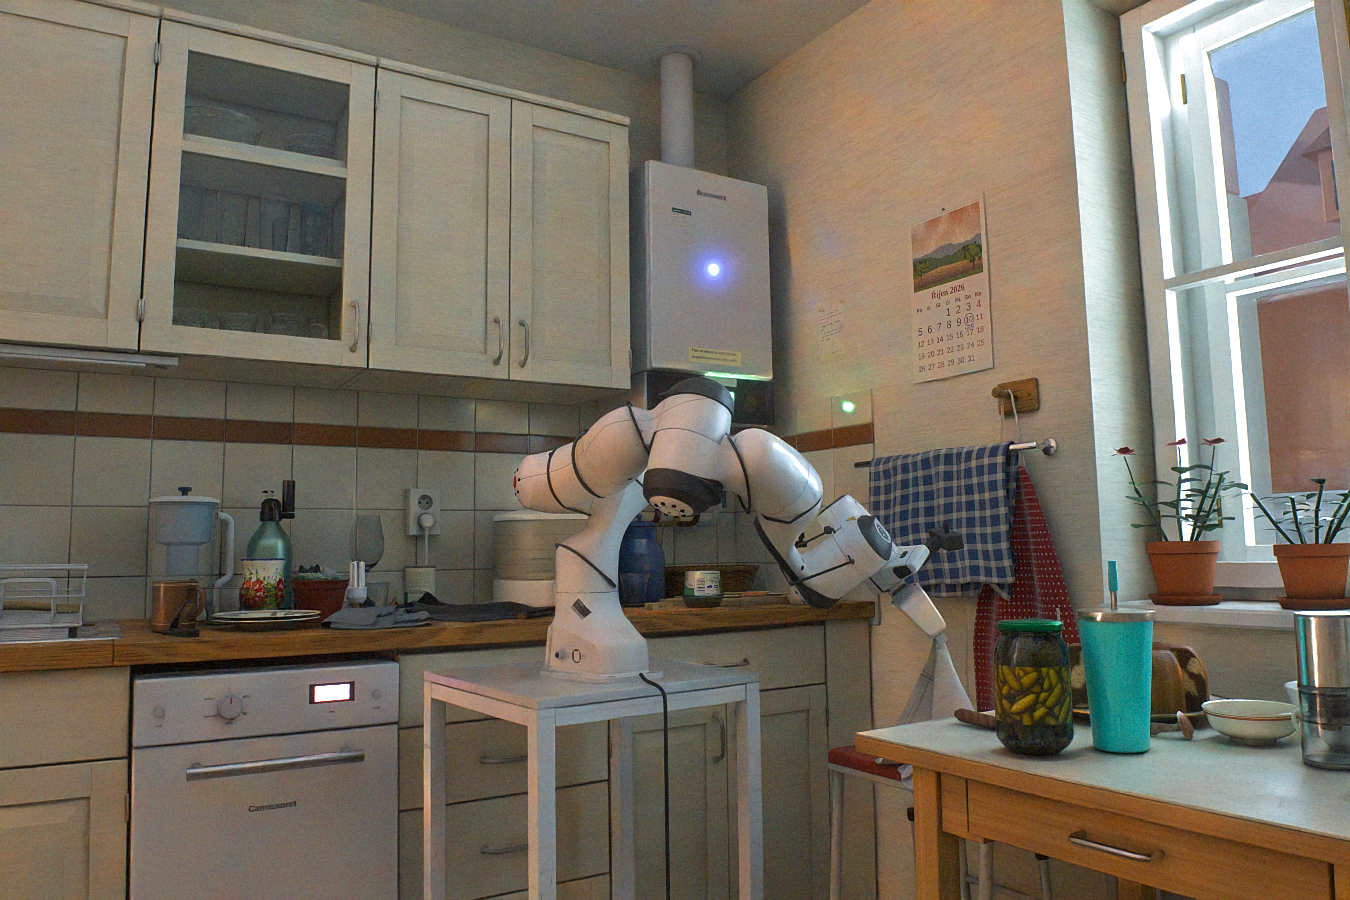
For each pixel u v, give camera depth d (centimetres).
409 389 237.9
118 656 154.3
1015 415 203.2
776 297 283.7
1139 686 121.9
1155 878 104.9
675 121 276.4
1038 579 194.2
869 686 241.4
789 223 279.9
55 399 203.8
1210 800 98.8
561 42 273.4
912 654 231.3
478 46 266.4
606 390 244.2
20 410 200.1
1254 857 95.9
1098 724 124.0
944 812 131.8
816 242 269.1
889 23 247.4
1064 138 200.9
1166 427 195.5
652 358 249.0
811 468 147.6
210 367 204.7
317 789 168.8
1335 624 110.2
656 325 250.4
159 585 172.6
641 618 206.3
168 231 190.7
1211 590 176.1
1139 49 203.7
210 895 157.9
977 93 221.6
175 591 172.8
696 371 255.9
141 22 191.4
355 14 248.7
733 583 263.5
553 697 141.3
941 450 215.7
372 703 175.0
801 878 224.8
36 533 199.4
